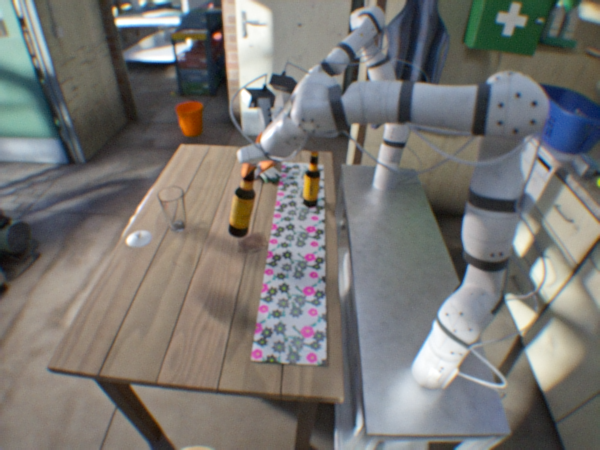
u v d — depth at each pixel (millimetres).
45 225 2309
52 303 1817
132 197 2589
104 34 3017
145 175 2828
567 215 1372
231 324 948
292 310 985
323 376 838
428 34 1687
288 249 1174
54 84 2485
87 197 2573
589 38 1676
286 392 804
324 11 2689
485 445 812
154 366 838
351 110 542
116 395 1017
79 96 2775
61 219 2364
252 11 2681
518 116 443
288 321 957
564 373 1301
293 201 1382
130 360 846
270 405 1472
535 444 1336
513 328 1802
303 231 1247
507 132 462
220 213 1311
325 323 956
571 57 1759
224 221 1276
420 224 1350
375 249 1233
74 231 2274
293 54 2916
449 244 2312
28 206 2469
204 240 1195
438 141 2183
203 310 974
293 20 2733
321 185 1477
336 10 2684
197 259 1125
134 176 2812
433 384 828
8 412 1352
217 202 1363
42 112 2602
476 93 455
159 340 894
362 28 1087
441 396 830
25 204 2486
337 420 1305
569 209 1361
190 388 811
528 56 1657
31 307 1786
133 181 2755
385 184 1502
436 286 1109
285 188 1450
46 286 1904
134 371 824
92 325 915
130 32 7418
